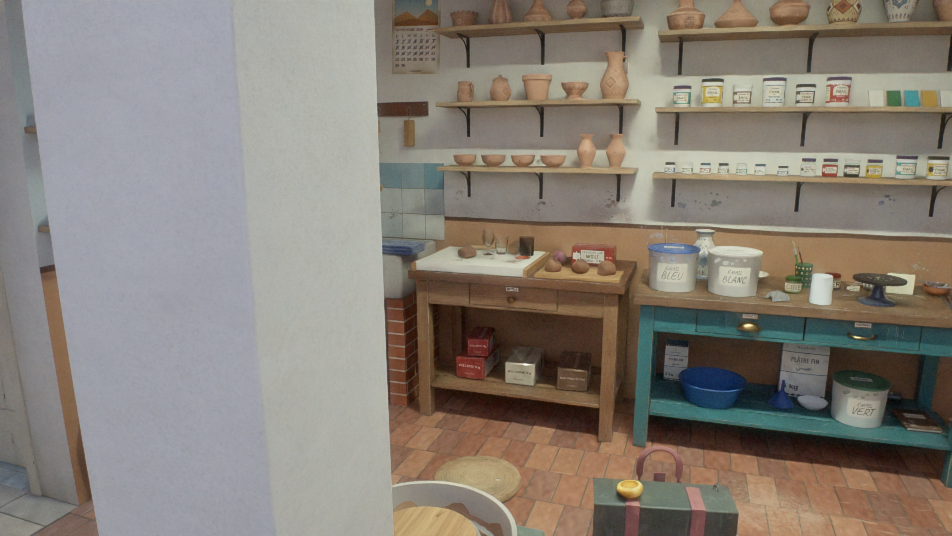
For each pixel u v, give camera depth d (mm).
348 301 849
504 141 3482
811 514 2424
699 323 2787
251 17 628
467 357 3338
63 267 743
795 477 2697
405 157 3692
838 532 2306
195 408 718
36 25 682
